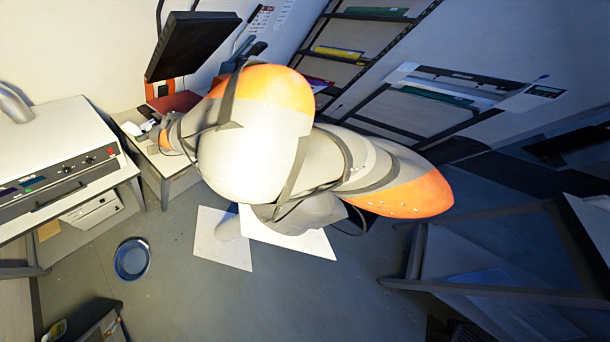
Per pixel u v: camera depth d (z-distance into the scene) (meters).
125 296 0.962
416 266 0.970
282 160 0.161
